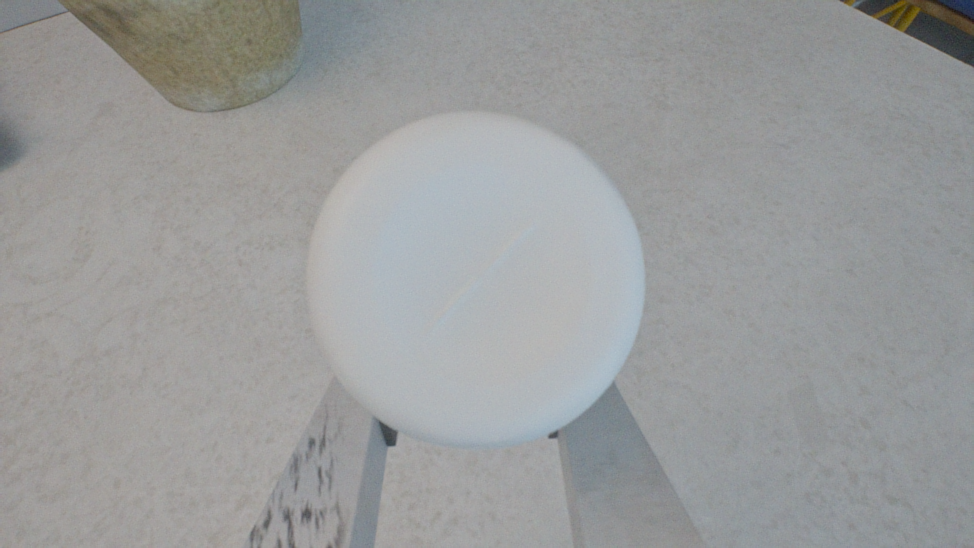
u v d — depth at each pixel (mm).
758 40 538
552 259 55
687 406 330
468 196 54
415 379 52
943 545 280
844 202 414
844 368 338
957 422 315
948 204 407
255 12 453
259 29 469
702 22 562
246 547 77
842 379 334
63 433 344
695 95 496
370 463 90
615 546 73
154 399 353
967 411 318
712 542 287
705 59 526
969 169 425
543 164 54
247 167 476
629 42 549
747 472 306
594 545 73
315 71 552
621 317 54
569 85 515
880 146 445
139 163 487
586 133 475
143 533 306
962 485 296
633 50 541
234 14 439
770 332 355
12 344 384
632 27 564
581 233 54
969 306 357
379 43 574
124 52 457
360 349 51
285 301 392
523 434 53
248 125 509
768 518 292
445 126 54
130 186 470
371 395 52
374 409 53
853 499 295
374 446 93
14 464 334
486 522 299
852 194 418
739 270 384
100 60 587
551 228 55
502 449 322
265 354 368
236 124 511
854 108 473
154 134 509
